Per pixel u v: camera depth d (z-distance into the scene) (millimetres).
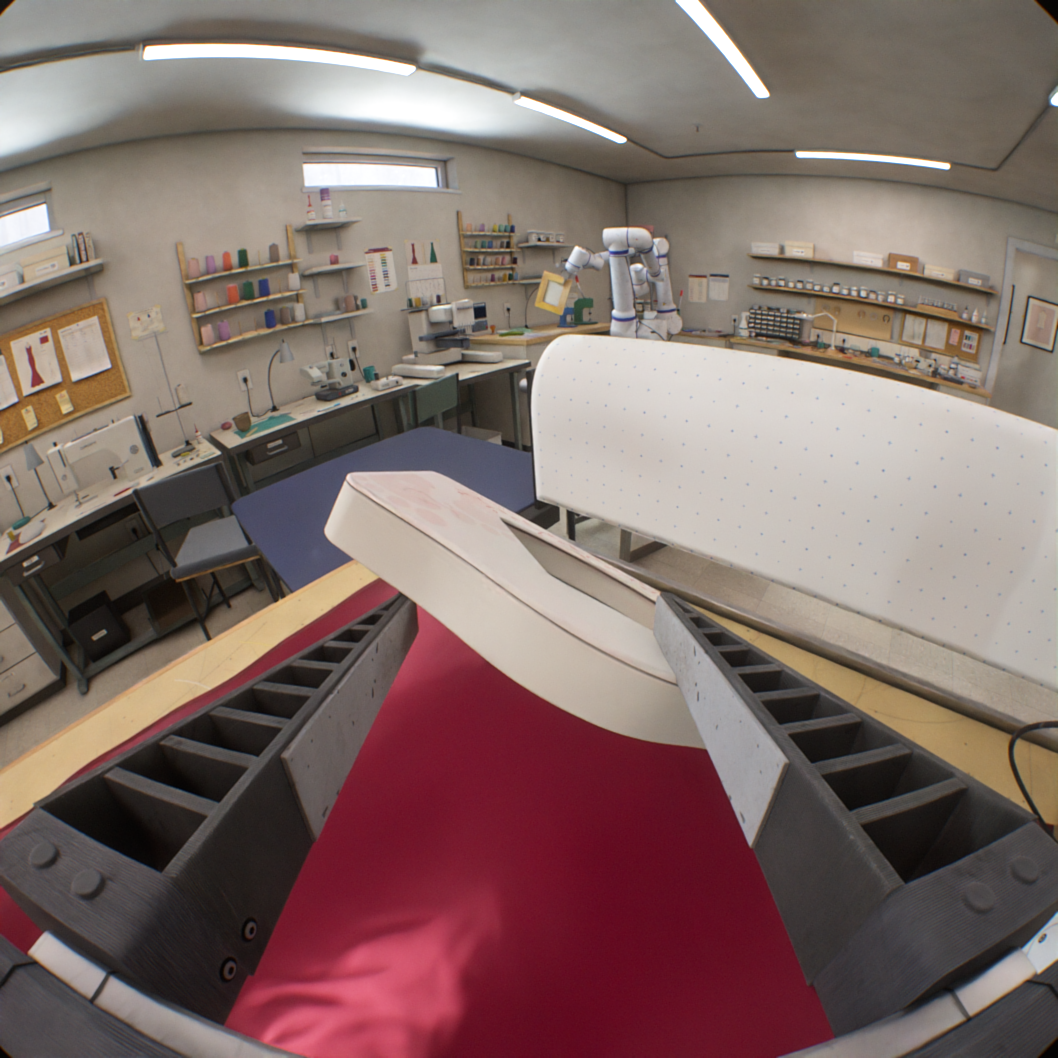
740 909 214
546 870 259
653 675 113
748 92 1532
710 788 300
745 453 403
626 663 112
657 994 175
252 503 1288
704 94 1654
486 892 246
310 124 1727
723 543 463
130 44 562
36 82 450
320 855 265
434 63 1343
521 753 347
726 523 451
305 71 1172
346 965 195
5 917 134
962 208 2028
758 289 3712
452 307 2529
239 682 419
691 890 233
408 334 2866
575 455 557
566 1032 160
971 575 279
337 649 98
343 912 228
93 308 1377
